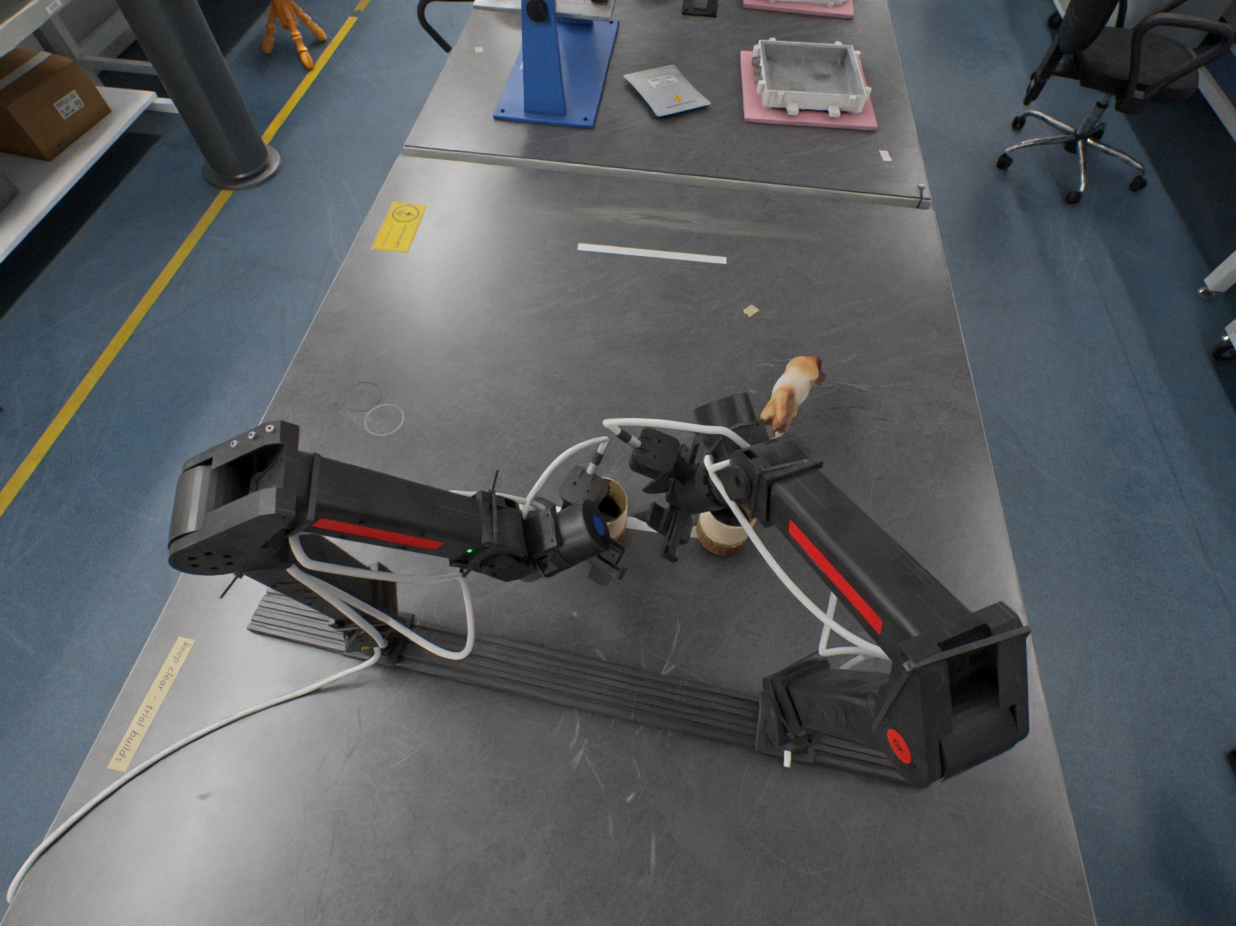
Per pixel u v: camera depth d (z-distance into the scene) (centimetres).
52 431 199.9
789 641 86.6
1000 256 257.8
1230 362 230.6
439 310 117.5
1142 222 272.3
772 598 89.8
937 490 100.1
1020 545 188.9
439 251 126.0
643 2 185.1
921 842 74.5
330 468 52.2
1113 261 258.3
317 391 106.8
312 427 102.9
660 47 171.5
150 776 75.7
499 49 168.4
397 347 112.4
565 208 134.2
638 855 73.0
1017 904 71.6
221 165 259.6
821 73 159.9
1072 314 241.3
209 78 234.4
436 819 74.3
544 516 68.8
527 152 144.4
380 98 305.6
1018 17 370.5
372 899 70.0
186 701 80.3
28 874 70.3
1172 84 240.5
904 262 128.4
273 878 70.8
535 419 105.1
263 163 268.1
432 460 100.3
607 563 80.1
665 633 86.7
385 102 303.9
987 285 248.5
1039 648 172.6
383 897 70.2
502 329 115.5
